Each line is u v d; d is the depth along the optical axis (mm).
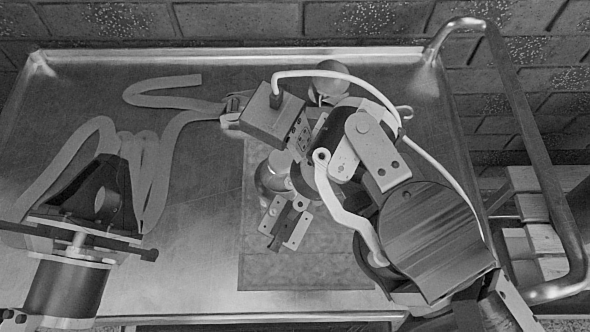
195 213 600
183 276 553
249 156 645
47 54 751
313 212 596
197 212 601
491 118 1015
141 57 757
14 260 564
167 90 719
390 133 293
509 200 1466
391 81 731
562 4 727
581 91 941
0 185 623
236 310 530
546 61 842
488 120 1022
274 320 520
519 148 1145
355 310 531
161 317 507
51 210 319
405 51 757
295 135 320
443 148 659
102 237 358
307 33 763
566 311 1314
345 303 535
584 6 724
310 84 695
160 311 530
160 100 703
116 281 549
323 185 270
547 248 989
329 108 695
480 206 585
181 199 611
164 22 737
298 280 546
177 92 717
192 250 571
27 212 600
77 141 659
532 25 760
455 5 716
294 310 530
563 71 870
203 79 733
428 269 239
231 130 676
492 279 263
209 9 713
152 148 653
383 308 532
